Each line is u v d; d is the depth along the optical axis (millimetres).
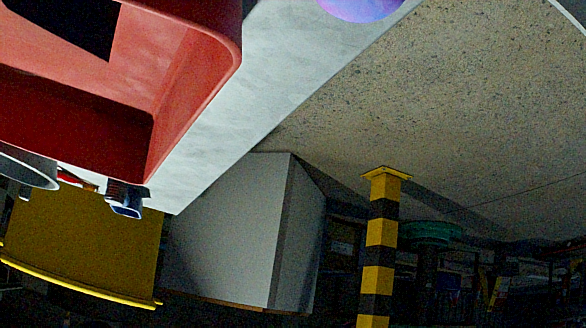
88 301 1880
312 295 2319
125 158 292
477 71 1081
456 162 1726
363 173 2050
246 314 5457
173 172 420
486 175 1804
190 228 1963
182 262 1902
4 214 3766
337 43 180
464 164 1730
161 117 246
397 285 6723
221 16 112
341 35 173
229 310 5369
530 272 4754
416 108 1358
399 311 6601
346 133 1644
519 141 1418
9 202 3822
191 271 1865
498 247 3221
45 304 4251
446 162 1746
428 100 1294
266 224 1825
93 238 1042
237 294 1737
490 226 2671
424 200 2318
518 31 866
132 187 522
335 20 164
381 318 1720
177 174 424
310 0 155
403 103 1344
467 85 1161
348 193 2410
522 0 757
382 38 1043
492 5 814
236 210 1910
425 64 1112
